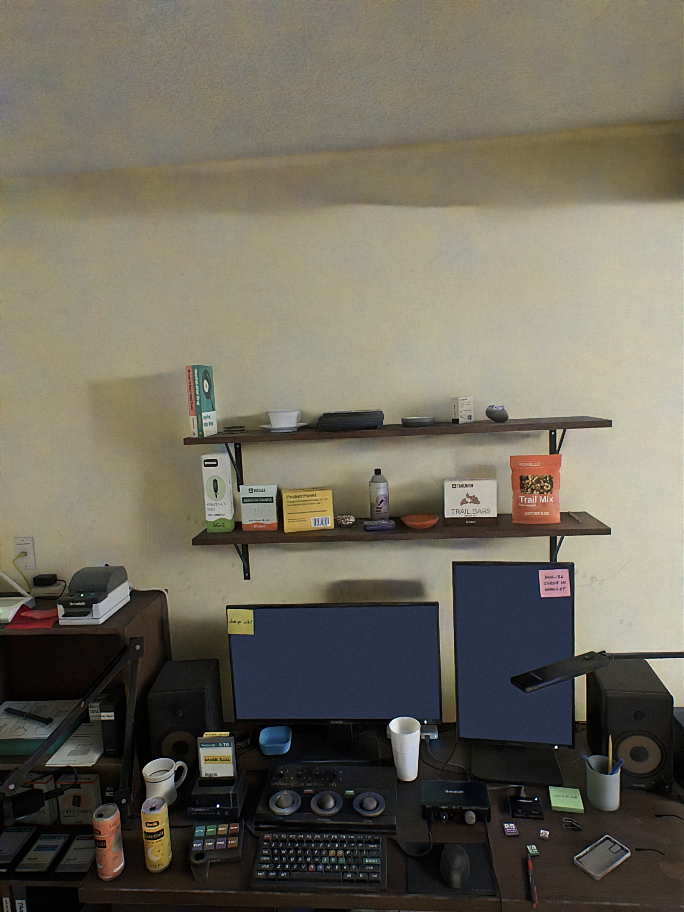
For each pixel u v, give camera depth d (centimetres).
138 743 173.8
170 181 183.5
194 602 201.4
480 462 187.0
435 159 176.2
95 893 135.8
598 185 173.5
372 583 195.3
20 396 196.8
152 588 196.1
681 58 134.9
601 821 148.4
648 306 176.8
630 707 155.8
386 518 183.4
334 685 172.4
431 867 136.4
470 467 187.5
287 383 188.8
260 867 135.8
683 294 175.5
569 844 141.6
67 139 160.4
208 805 154.3
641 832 144.3
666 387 179.4
